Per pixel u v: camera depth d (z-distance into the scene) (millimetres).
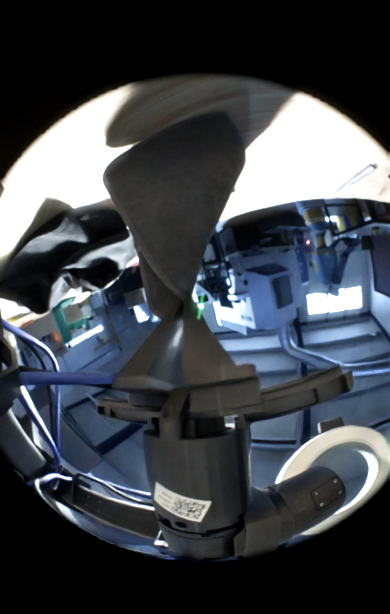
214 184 89
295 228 2767
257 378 54
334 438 97
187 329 81
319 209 1168
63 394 4405
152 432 62
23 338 67
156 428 73
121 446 3137
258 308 3094
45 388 659
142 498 1384
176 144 65
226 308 4331
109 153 53
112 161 60
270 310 2946
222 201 98
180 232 101
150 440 50
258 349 6103
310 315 5854
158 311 123
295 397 63
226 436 50
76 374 59
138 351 80
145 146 59
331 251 1260
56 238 111
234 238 2850
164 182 84
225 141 65
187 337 76
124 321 8535
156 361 73
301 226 2664
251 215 2530
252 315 3258
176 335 97
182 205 93
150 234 95
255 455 2576
